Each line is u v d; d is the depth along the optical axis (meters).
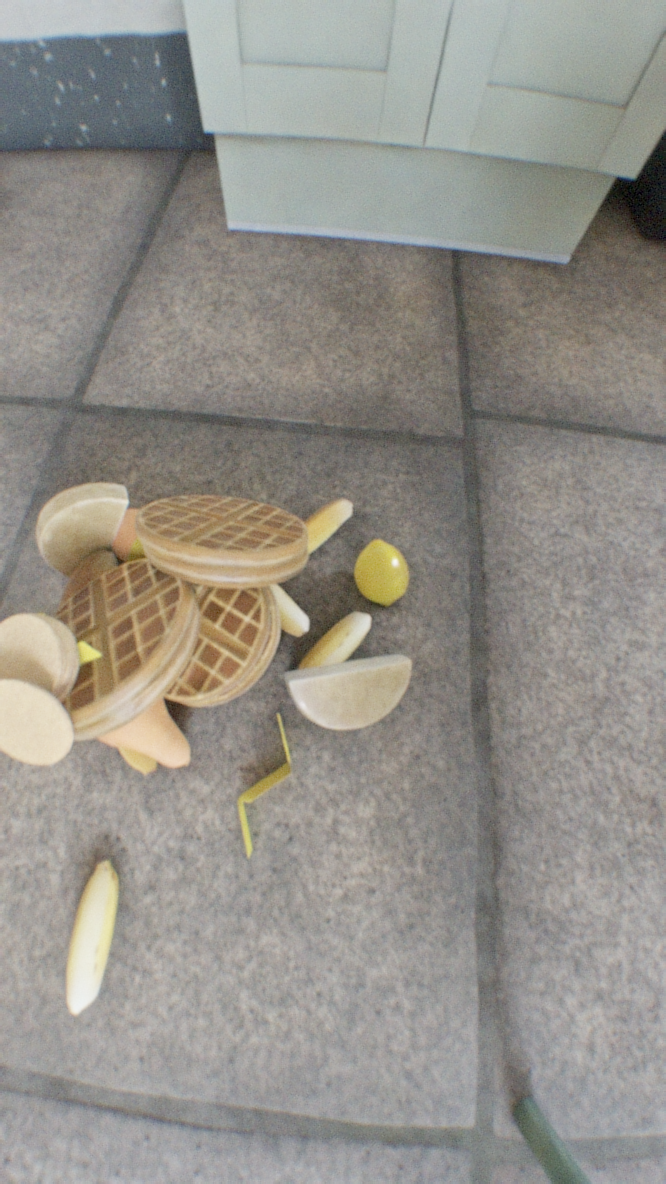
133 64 0.633
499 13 0.358
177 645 0.273
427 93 0.432
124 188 0.702
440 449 0.505
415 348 0.562
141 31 0.590
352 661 0.381
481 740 0.389
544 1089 0.293
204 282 0.607
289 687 0.343
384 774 0.375
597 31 0.359
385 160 0.543
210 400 0.523
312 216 0.626
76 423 0.509
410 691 0.402
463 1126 0.287
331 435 0.510
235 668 0.342
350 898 0.340
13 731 0.246
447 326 0.580
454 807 0.366
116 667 0.264
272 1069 0.298
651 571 0.450
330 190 0.588
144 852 0.349
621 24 0.349
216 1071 0.296
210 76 0.435
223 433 0.506
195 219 0.668
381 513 0.470
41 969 0.317
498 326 0.584
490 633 0.423
